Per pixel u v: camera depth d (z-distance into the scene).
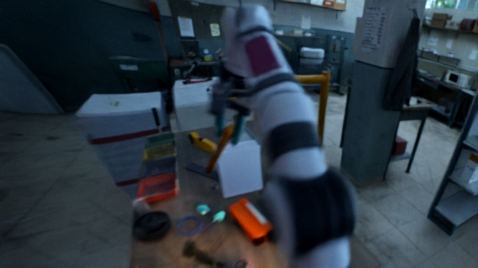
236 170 0.816
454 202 2.268
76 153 2.432
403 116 2.284
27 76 3.013
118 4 3.066
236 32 0.267
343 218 0.186
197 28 3.648
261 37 0.244
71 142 2.617
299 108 0.195
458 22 4.240
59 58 3.083
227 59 0.313
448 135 4.391
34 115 3.086
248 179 0.866
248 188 0.889
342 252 0.197
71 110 3.388
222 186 0.821
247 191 0.894
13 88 2.998
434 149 3.690
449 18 4.473
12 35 2.881
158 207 0.768
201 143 1.119
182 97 1.874
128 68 3.054
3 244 1.456
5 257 1.387
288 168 0.187
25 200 1.777
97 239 1.546
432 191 2.672
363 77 1.979
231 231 0.736
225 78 0.323
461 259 1.882
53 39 2.991
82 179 2.072
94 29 3.081
